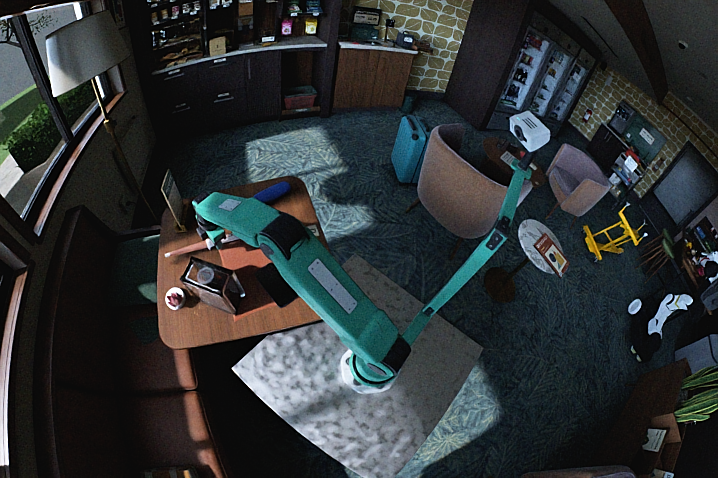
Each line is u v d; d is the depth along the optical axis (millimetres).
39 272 491
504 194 1266
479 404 1243
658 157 2749
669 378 726
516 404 1232
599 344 1499
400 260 1798
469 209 1444
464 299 1674
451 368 756
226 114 2316
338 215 1961
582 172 2160
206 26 1508
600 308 1735
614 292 1879
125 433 557
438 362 767
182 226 828
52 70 350
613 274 2040
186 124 2181
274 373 690
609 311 1722
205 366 1004
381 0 2129
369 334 494
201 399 770
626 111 2966
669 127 2243
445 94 3587
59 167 715
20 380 252
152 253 960
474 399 1263
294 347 748
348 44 2120
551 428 1097
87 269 730
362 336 487
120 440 500
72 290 605
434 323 849
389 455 572
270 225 443
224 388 1152
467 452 1052
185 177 2020
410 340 718
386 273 1725
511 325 1582
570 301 1751
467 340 820
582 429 1049
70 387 421
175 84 1780
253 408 1120
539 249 1300
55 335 438
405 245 1878
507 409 1215
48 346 397
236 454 830
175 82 1764
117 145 875
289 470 935
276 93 2363
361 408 659
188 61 1668
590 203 1898
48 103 563
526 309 1670
